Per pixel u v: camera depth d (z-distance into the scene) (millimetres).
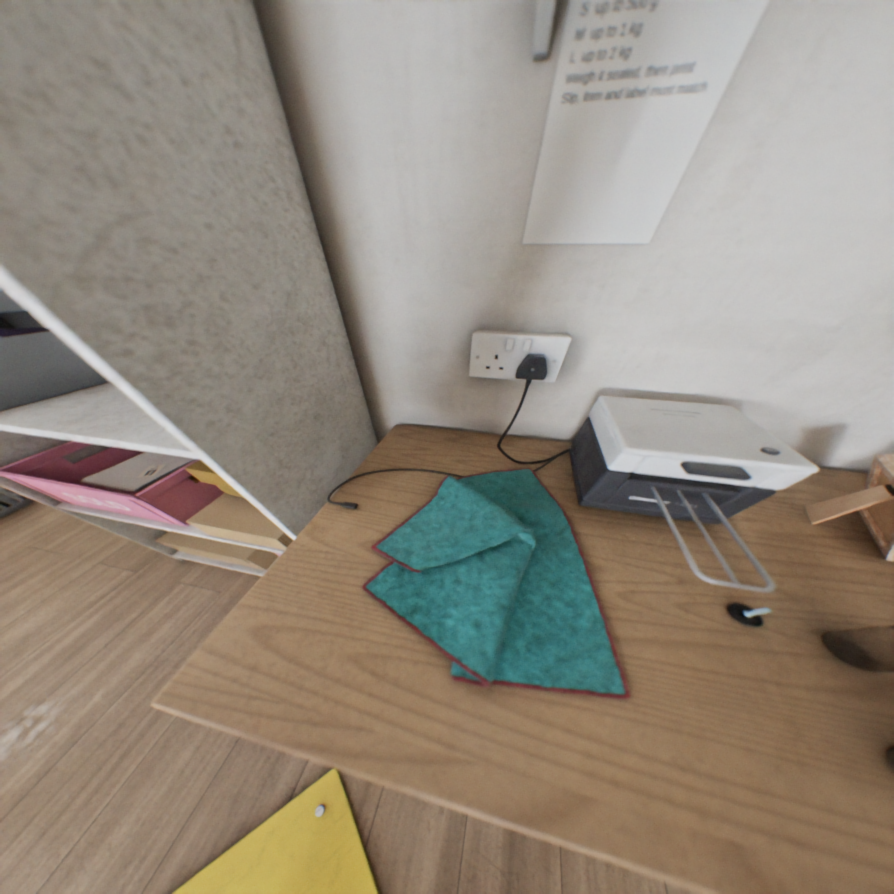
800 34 211
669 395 462
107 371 208
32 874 515
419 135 290
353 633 274
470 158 296
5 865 523
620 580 321
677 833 178
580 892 501
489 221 333
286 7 246
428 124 283
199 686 239
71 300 181
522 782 195
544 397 515
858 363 372
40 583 985
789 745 210
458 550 325
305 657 257
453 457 525
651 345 406
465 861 527
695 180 277
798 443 484
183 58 206
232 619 285
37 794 593
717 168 268
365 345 504
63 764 629
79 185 174
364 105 282
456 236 351
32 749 648
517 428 590
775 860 170
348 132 299
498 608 275
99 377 454
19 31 144
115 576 1007
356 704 230
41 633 851
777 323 355
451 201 326
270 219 299
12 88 146
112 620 883
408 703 230
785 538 370
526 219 325
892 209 267
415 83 265
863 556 348
